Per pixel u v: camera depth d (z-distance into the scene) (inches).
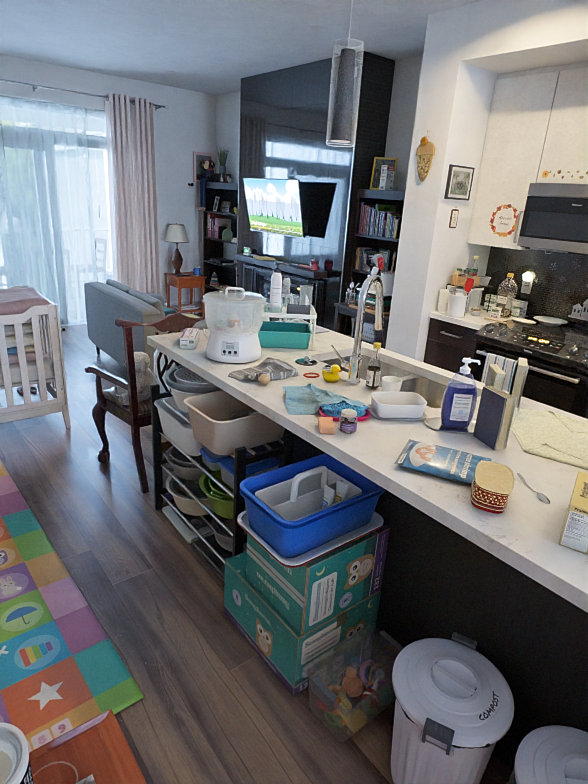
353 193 176.72
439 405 93.36
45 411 138.17
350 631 74.89
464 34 120.81
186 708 68.56
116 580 89.84
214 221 257.17
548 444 65.96
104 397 118.00
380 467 58.61
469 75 126.42
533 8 108.14
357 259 184.02
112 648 76.33
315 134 183.90
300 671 70.08
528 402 81.45
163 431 100.97
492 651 62.74
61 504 109.85
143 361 110.87
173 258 255.08
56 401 139.41
